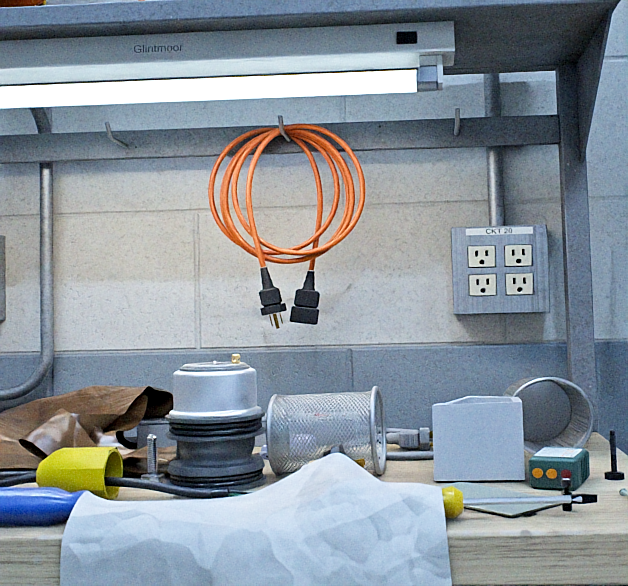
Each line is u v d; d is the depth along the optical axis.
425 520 0.622
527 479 0.794
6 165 1.211
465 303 1.111
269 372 1.172
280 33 0.932
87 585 0.625
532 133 1.109
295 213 1.183
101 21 0.904
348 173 1.090
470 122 1.114
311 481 0.697
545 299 1.105
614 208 1.158
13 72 0.962
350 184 1.089
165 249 1.191
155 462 0.810
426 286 1.167
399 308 1.167
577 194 1.091
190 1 0.899
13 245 1.204
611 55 1.171
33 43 0.947
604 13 0.910
